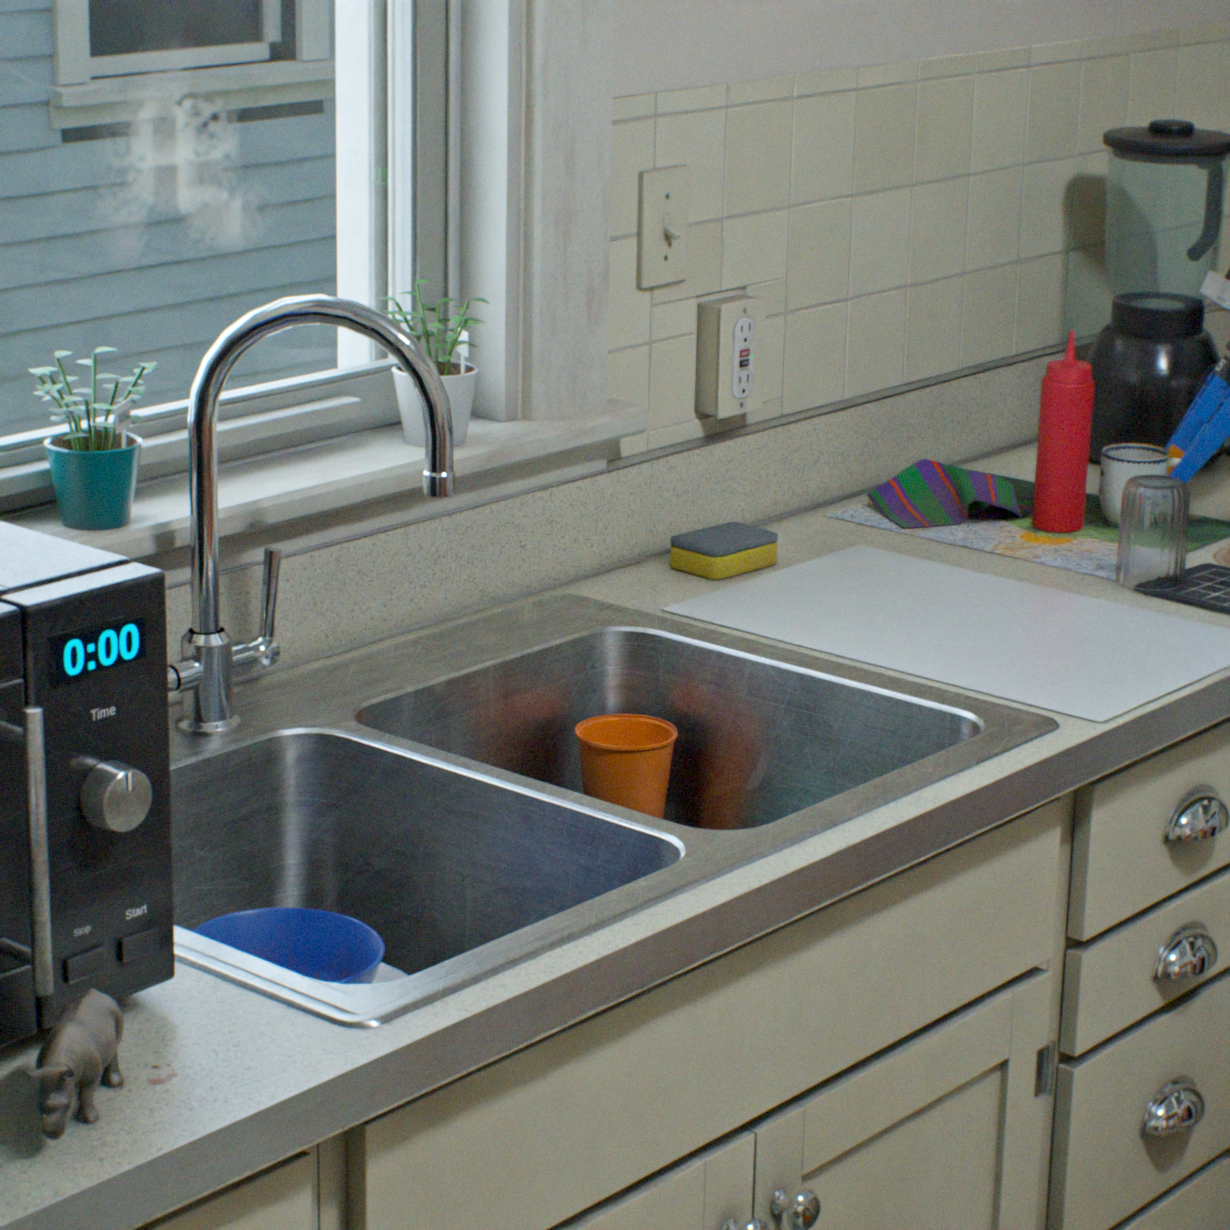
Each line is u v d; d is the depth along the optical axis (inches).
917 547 119.48
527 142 108.02
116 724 72.74
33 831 69.23
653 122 113.20
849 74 122.12
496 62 106.92
